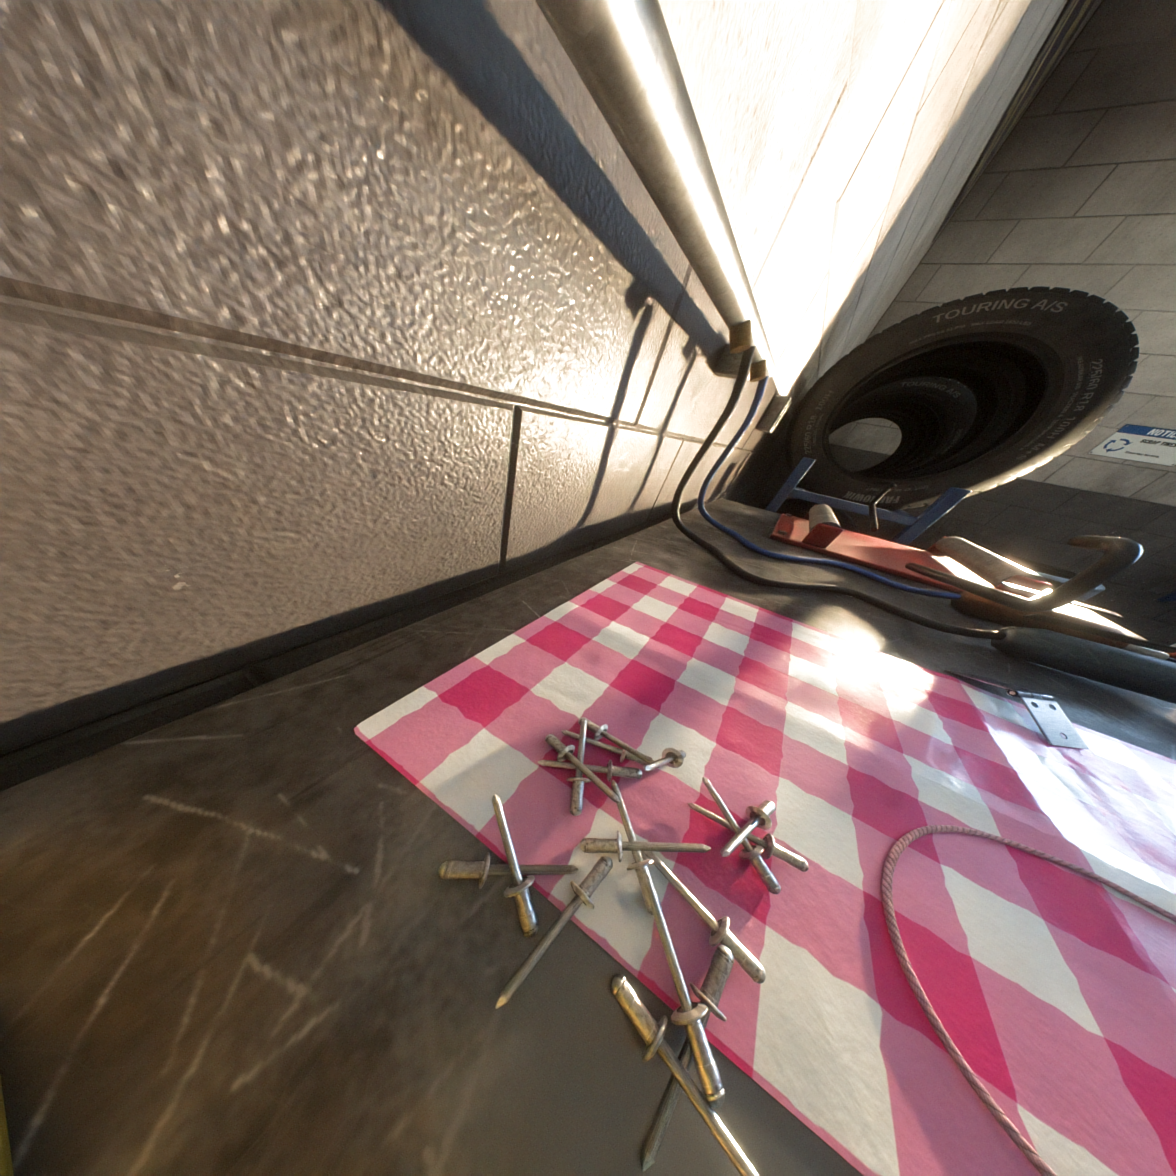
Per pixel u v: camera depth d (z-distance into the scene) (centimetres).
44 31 6.8
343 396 14.3
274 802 10.7
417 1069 7.0
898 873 12.2
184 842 9.4
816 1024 8.5
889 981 9.5
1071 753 20.2
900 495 106.5
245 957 7.8
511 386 20.8
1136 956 11.1
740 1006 8.5
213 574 14.5
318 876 9.3
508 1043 7.5
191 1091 6.3
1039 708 21.9
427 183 12.5
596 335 24.0
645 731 15.8
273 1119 6.2
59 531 10.6
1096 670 27.8
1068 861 13.6
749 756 15.6
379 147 11.1
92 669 13.2
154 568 12.9
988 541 228.8
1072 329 76.3
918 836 13.4
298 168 10.1
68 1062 6.4
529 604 24.1
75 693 13.2
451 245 14.2
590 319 22.7
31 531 10.2
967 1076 8.1
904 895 11.5
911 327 88.2
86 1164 5.6
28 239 7.8
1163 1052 9.2
